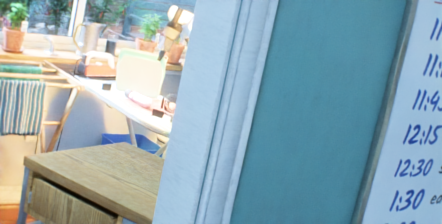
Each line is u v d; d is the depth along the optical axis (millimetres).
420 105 1827
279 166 1652
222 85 1506
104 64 4611
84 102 4953
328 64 1643
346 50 1660
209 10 1529
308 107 1648
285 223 1713
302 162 1686
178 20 4252
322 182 1739
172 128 1616
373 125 1776
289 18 1549
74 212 2581
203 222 1561
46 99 4799
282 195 1682
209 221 1572
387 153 1811
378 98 1759
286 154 1653
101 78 4557
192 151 1560
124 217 2467
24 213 2741
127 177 2718
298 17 1561
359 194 1812
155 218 1657
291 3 1541
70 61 4590
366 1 1651
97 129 5063
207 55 1530
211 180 1540
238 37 1480
